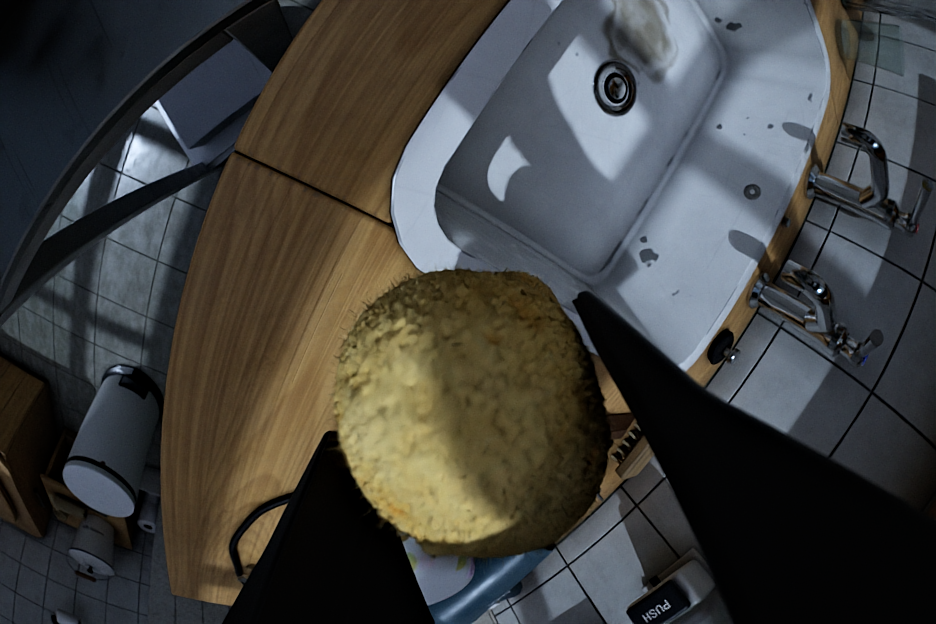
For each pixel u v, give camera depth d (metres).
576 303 0.052
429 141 0.151
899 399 0.193
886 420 0.200
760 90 0.324
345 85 0.129
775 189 0.301
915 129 0.192
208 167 0.642
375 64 0.129
